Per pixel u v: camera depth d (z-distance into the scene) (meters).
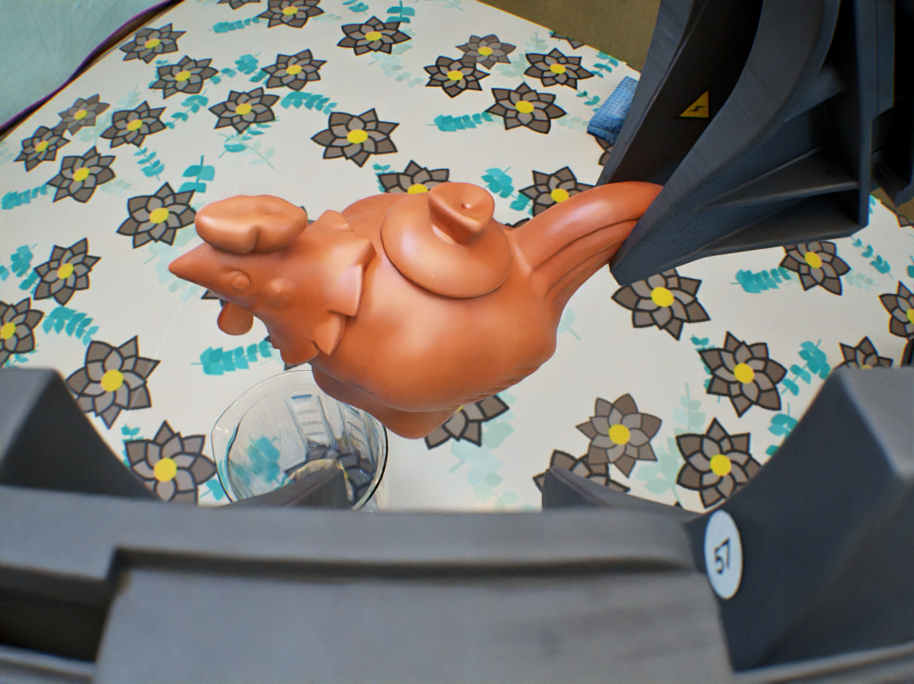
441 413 0.228
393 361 0.182
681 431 0.527
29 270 0.585
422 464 0.508
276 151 0.662
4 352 0.540
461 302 0.185
